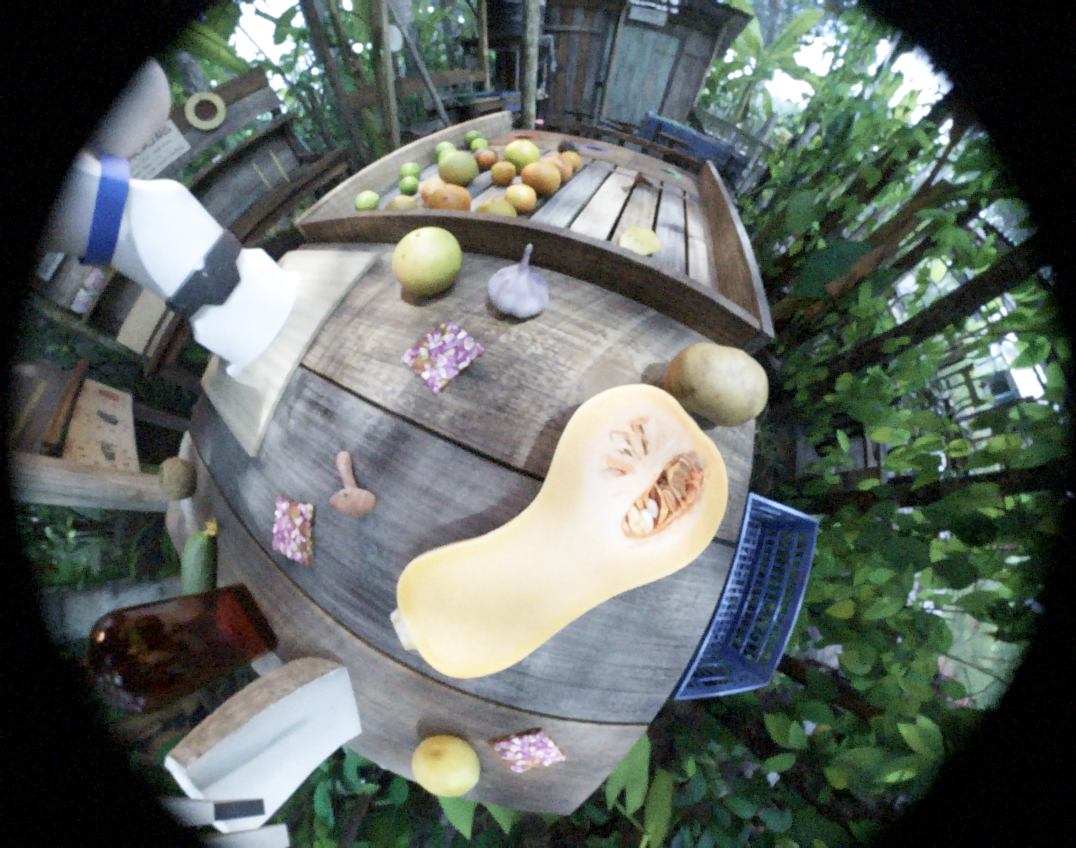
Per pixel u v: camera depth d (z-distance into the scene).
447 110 1.138
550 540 0.126
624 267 0.210
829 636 0.297
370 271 0.243
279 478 0.169
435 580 0.115
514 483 0.186
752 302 0.210
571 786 0.091
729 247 0.279
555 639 0.153
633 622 0.158
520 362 0.213
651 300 0.234
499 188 0.349
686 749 0.452
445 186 0.241
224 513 0.145
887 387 0.436
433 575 0.116
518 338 0.219
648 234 0.307
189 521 0.127
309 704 0.070
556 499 0.132
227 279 0.108
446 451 0.189
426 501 0.178
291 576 0.144
